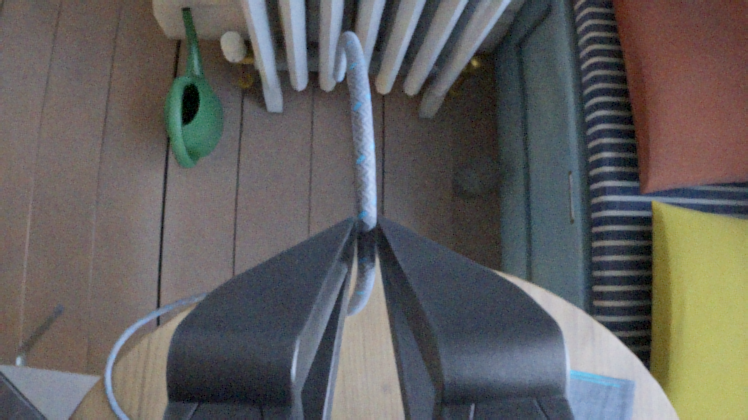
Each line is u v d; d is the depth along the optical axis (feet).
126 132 3.740
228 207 3.738
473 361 0.229
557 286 2.969
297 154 3.850
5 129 3.639
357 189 0.430
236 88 3.880
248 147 3.820
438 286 0.297
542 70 3.244
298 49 2.828
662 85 2.174
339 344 0.394
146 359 1.290
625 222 2.327
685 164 2.166
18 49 3.745
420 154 3.946
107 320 3.517
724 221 2.111
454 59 2.971
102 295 3.541
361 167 0.426
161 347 1.300
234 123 3.837
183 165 3.368
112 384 1.270
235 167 3.787
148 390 1.278
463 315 0.257
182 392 0.229
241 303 0.271
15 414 1.150
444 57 3.349
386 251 0.407
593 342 1.421
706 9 2.203
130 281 3.579
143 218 3.658
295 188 3.810
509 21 3.630
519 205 3.516
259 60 2.974
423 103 3.813
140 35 3.867
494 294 0.280
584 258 2.485
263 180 3.795
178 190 3.717
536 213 3.324
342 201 3.830
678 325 1.977
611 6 2.508
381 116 3.961
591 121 2.483
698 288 1.985
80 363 3.447
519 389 0.230
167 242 3.652
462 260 0.339
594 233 2.429
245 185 3.775
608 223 2.336
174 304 1.347
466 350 0.232
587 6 2.519
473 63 3.479
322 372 0.355
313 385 0.348
